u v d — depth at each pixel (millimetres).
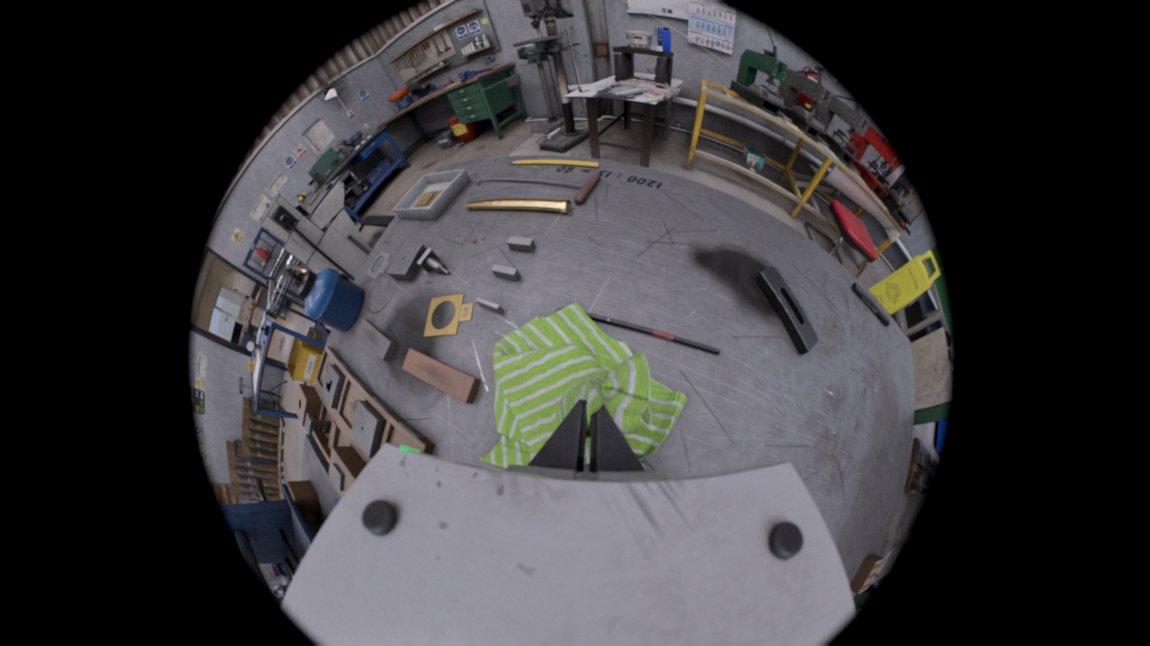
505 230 259
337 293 220
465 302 239
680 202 240
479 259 253
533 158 303
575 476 55
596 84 891
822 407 155
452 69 1098
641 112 1520
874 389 135
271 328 522
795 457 151
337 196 585
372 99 992
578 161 275
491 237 260
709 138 1446
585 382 98
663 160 1410
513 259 245
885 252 776
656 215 238
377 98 1047
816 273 192
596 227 242
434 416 211
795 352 177
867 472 109
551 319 205
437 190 319
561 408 131
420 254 259
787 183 1253
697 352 194
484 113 1473
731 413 176
